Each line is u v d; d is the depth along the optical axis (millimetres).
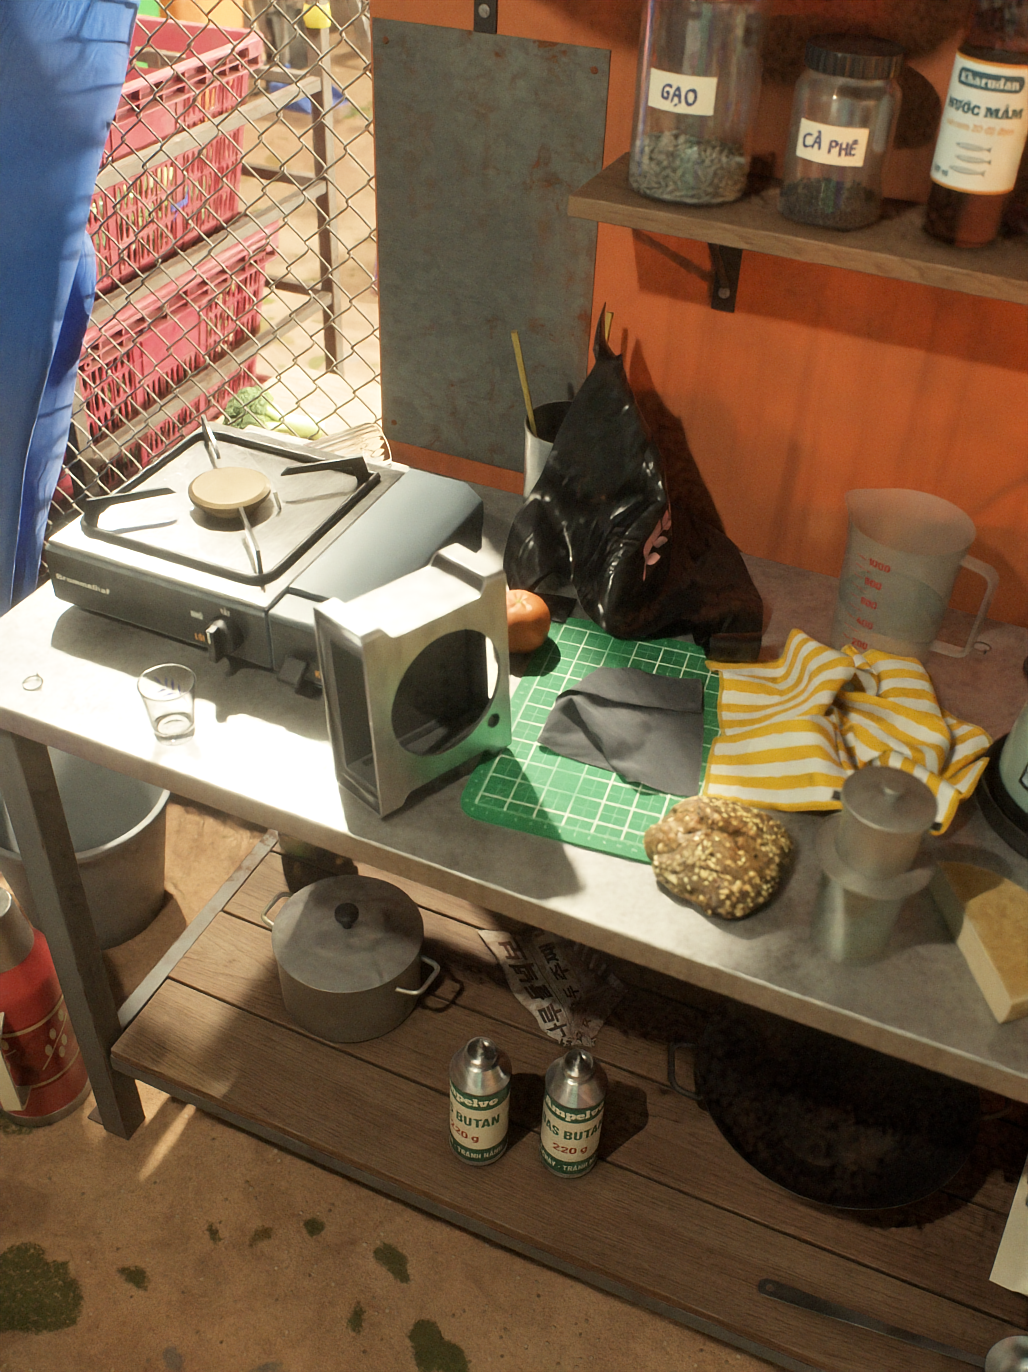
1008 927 974
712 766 1140
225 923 1733
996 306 1193
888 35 1100
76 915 1434
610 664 1251
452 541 1296
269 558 1227
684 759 1147
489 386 1473
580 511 1321
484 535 1426
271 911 1752
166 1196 1637
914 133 1137
